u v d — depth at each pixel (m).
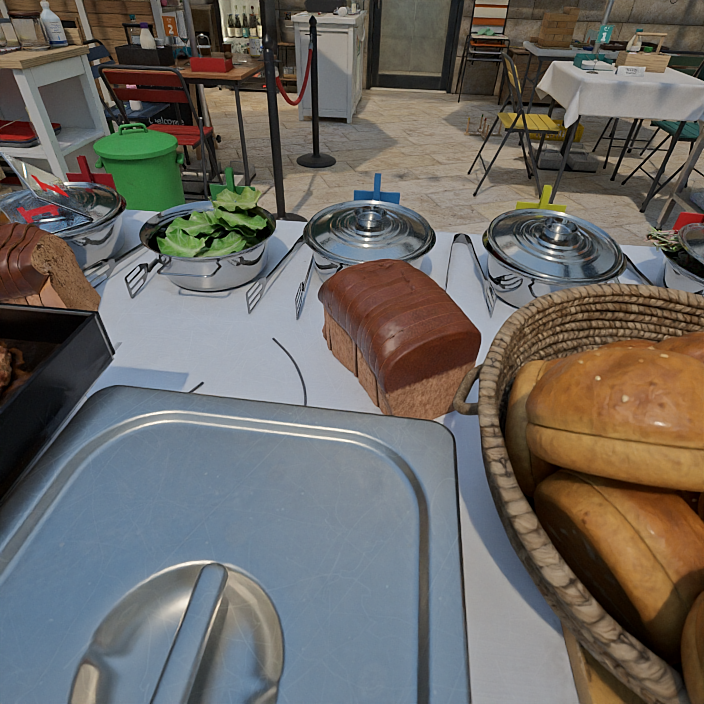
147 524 0.259
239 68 2.548
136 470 0.286
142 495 0.273
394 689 0.202
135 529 0.257
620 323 0.421
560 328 0.410
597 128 4.619
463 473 0.402
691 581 0.197
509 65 2.811
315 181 3.266
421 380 0.402
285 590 0.233
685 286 0.577
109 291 0.611
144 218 0.790
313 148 3.527
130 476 0.283
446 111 5.031
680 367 0.192
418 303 0.407
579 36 5.274
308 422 0.312
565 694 0.280
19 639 0.214
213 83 2.454
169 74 2.180
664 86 2.476
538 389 0.234
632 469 0.187
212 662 0.225
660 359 0.198
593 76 2.625
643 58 2.754
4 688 0.199
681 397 0.185
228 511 0.266
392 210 0.651
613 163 3.753
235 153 3.714
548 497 0.243
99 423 0.306
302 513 0.267
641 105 2.548
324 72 4.277
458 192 3.169
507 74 2.982
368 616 0.225
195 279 0.591
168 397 0.326
